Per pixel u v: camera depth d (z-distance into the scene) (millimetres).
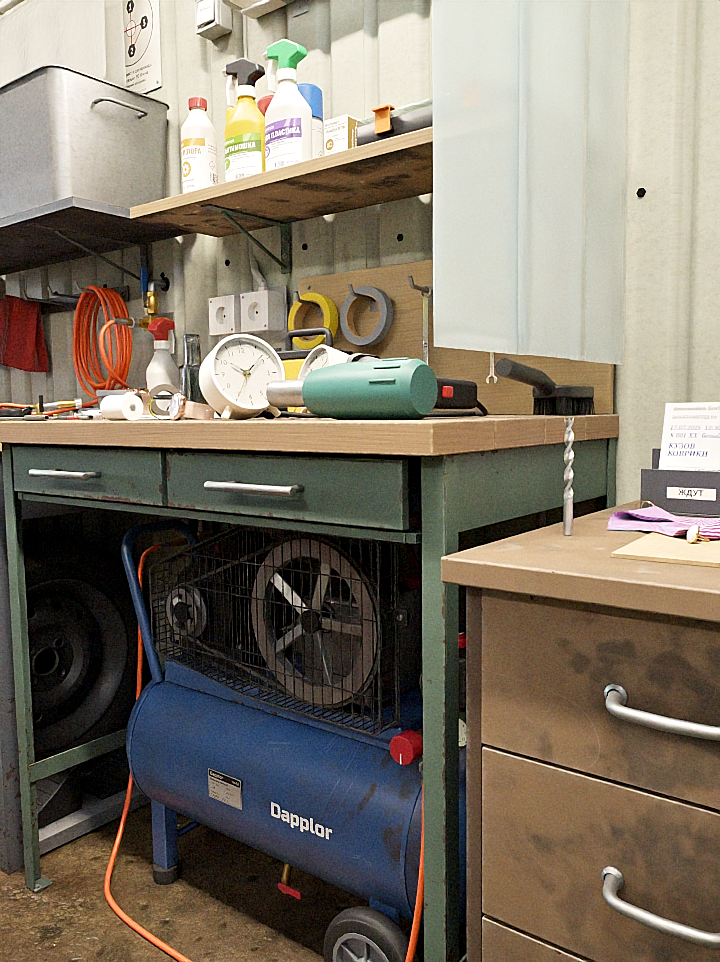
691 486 1023
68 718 1881
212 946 1331
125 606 1941
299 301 1533
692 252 1179
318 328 1428
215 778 1336
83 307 2012
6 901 1462
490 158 1230
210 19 1675
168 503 1137
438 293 1420
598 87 1238
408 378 925
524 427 994
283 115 1394
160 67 1852
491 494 951
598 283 1243
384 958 1113
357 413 981
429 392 956
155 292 1872
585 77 1248
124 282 2024
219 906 1439
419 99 1443
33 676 1799
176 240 1881
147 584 2048
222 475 1062
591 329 1256
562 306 1282
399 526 890
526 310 1321
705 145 1150
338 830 1175
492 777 788
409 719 1189
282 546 1204
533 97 1134
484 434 915
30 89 1636
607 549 801
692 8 1157
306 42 1585
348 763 1206
